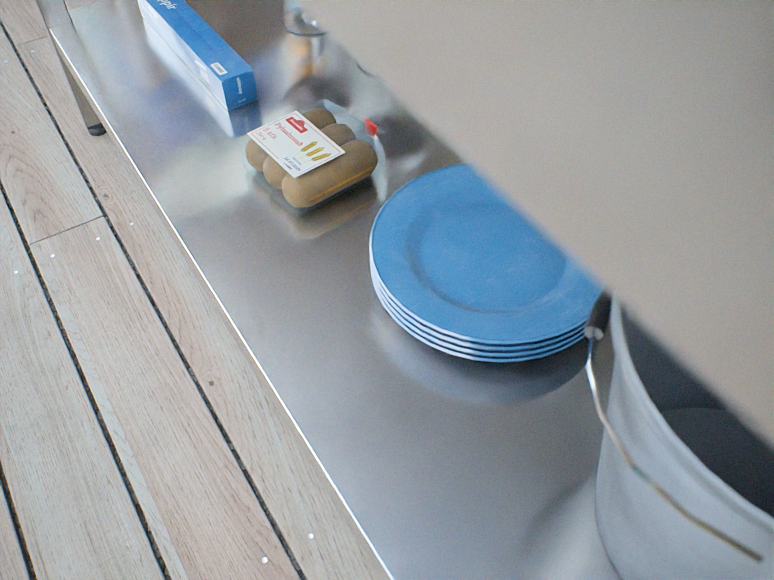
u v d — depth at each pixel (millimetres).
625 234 167
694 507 426
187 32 1064
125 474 923
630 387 427
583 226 180
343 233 862
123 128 1001
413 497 649
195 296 1091
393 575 605
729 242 142
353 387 724
